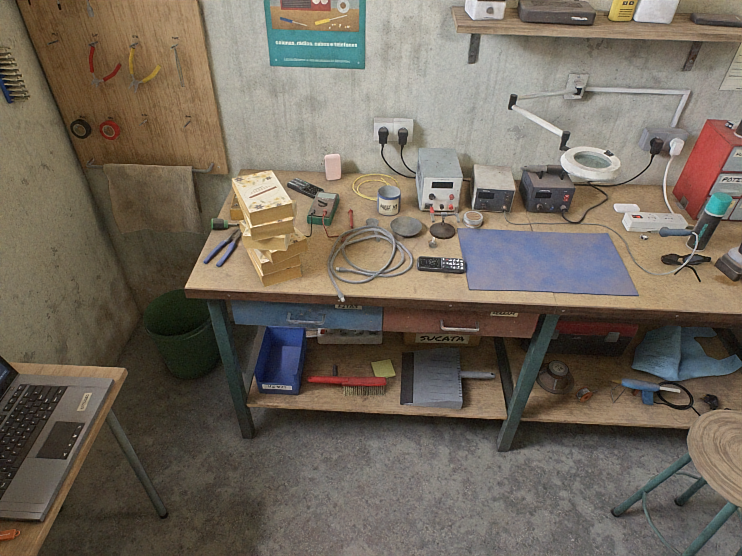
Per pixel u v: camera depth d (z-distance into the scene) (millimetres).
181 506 1748
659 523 1734
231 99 1696
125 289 2262
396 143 1772
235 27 1547
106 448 1906
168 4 1497
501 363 1990
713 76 1575
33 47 1610
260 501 1766
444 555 1645
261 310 1456
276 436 1956
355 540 1675
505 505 1771
